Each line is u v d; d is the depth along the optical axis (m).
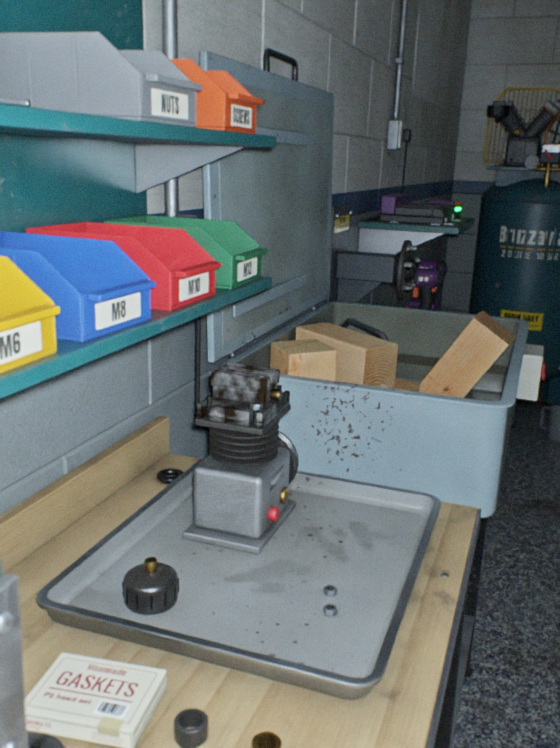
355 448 1.188
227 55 1.257
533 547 2.585
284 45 1.497
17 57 0.694
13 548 0.843
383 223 2.219
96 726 0.596
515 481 3.119
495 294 3.664
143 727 0.613
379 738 0.618
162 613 0.764
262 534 0.904
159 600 0.757
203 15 1.160
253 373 0.895
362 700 0.660
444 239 4.196
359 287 2.061
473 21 3.969
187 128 0.729
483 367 1.499
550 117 3.574
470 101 4.069
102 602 0.779
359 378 1.407
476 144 4.113
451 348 1.518
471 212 4.211
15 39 0.690
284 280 1.516
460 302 4.356
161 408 1.189
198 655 0.696
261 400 0.880
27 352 0.557
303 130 1.542
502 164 3.659
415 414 1.140
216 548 0.893
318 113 1.626
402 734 0.623
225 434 0.889
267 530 0.921
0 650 0.296
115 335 0.655
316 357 1.235
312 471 1.223
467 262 4.286
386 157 2.512
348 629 0.749
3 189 0.769
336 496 1.040
